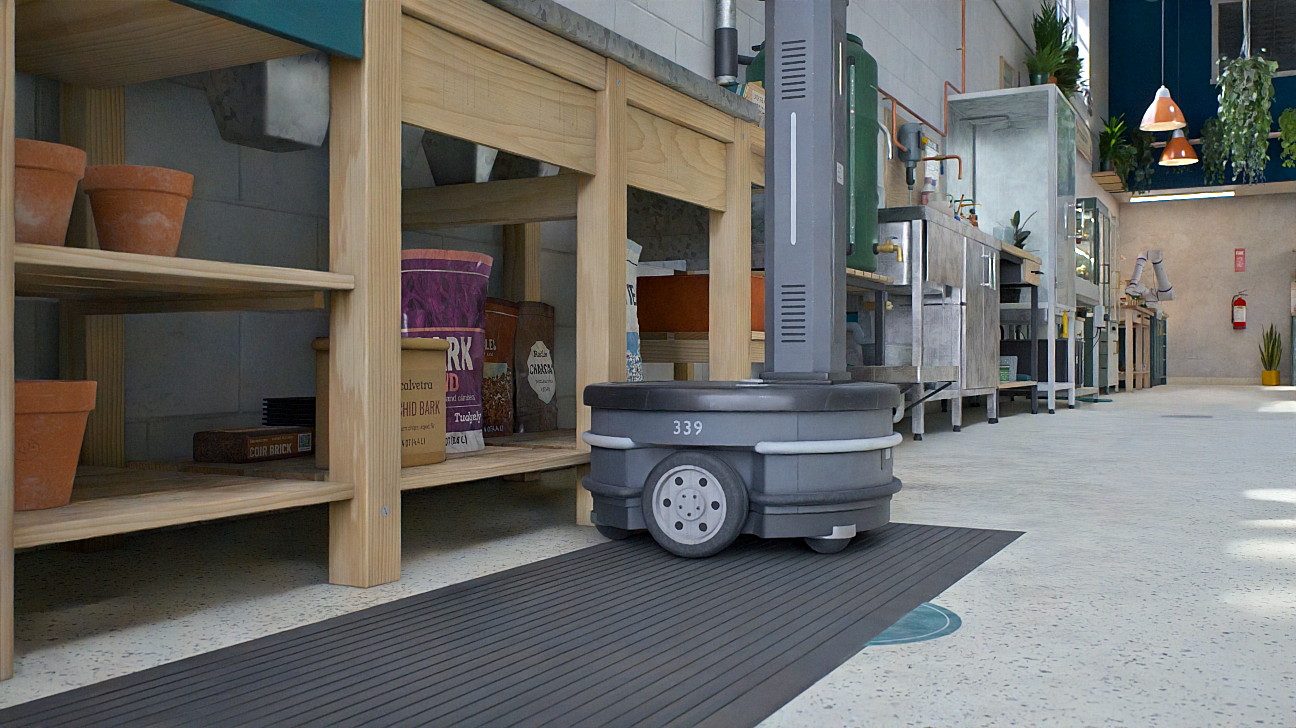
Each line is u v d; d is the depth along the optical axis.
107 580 1.569
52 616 1.348
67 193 1.242
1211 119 13.744
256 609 1.381
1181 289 14.985
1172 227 15.038
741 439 1.672
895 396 1.808
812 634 1.237
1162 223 15.095
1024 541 1.909
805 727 0.937
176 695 1.012
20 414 1.215
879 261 4.453
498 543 1.885
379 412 1.529
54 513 1.218
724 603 1.401
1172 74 13.949
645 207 3.036
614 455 1.780
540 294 3.077
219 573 1.620
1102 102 13.775
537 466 1.897
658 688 1.033
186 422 2.067
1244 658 1.161
